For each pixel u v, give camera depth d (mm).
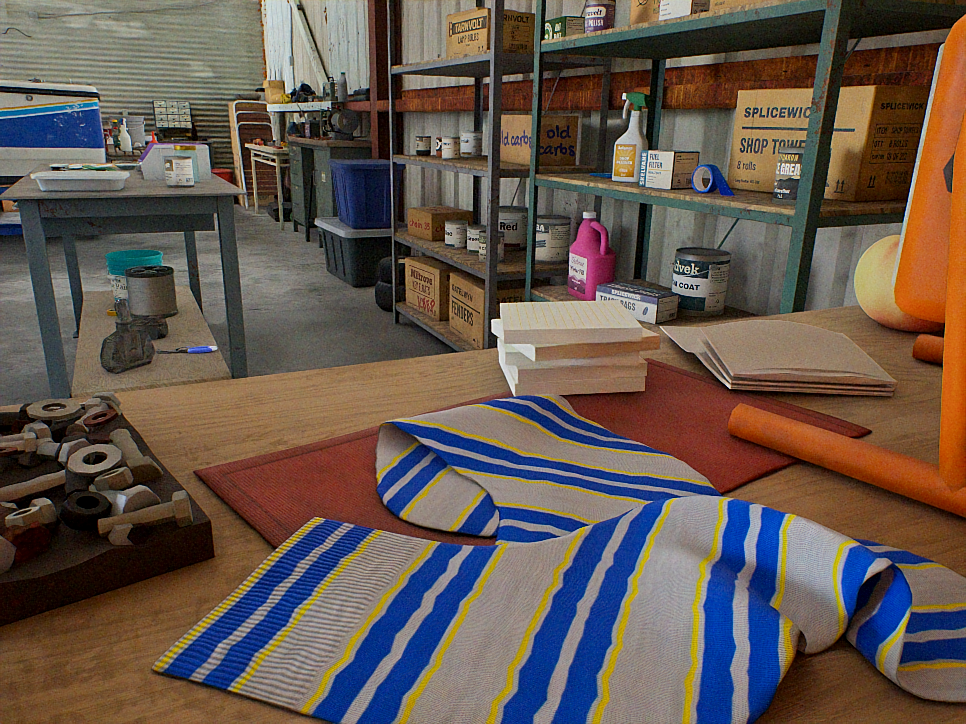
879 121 1741
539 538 279
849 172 1789
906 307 331
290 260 5958
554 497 306
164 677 215
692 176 1998
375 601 241
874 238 2253
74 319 4133
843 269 2382
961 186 283
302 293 4845
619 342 420
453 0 4683
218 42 9897
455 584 251
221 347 3681
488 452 341
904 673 218
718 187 1932
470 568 259
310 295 4794
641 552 270
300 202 7031
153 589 254
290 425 390
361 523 293
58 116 5782
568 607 240
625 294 2327
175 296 3392
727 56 2705
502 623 232
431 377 467
